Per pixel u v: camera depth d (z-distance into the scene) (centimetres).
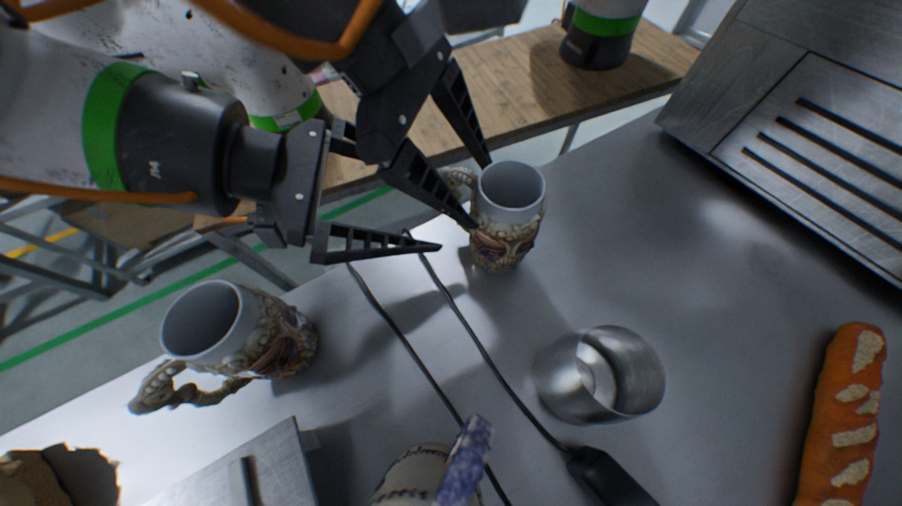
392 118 20.0
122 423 33.3
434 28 16.7
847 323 32.2
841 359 30.3
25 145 16.9
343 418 32.2
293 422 26.1
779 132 36.7
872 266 34.8
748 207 42.2
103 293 129.6
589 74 64.0
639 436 29.8
